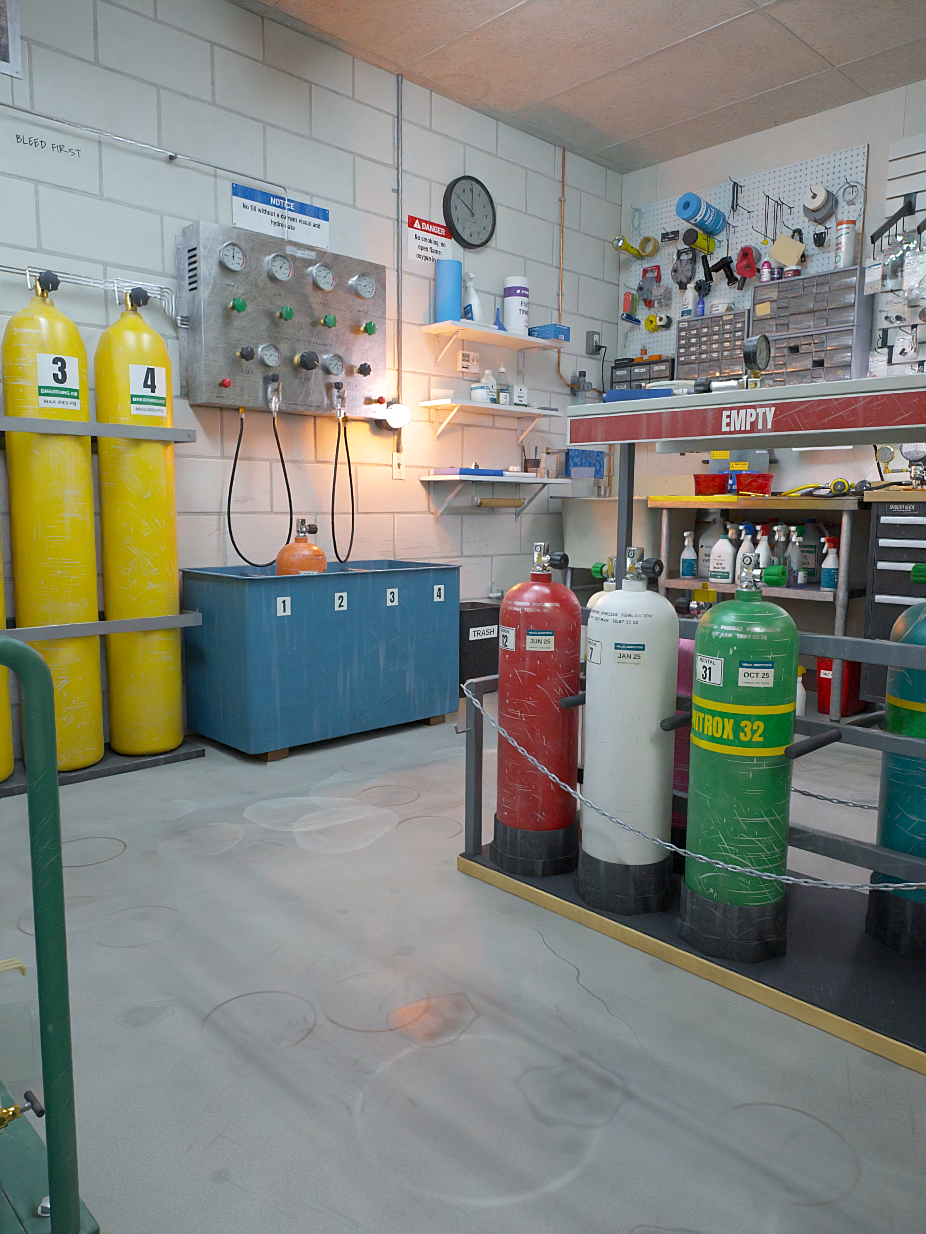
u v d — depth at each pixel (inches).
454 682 136.82
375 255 143.18
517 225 164.83
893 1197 43.61
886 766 65.44
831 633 160.37
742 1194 43.71
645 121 158.92
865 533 154.60
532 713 75.71
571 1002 60.44
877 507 129.66
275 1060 53.86
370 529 147.84
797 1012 58.56
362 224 140.85
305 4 122.62
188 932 69.76
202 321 118.87
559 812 77.19
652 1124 48.59
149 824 93.00
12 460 101.68
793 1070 53.37
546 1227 41.60
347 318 134.85
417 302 150.11
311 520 139.62
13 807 97.76
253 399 125.17
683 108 153.58
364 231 141.24
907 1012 56.84
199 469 125.67
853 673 142.47
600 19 125.71
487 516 166.74
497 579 170.21
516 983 62.78
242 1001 60.19
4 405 101.95
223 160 123.77
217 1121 48.51
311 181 133.75
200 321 119.26
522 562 174.72
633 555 69.91
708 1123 48.71
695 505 149.45
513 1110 49.61
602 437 70.17
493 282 161.94
